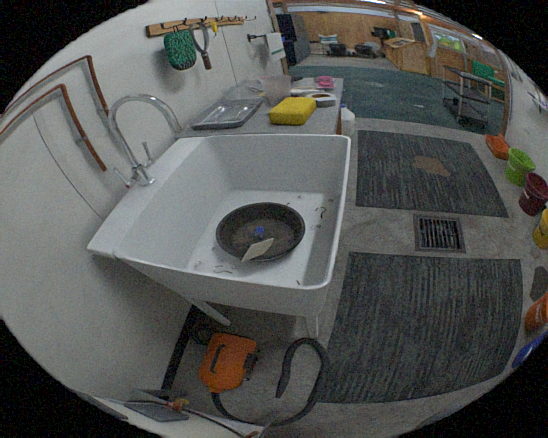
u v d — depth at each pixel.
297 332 1.201
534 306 0.850
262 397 0.922
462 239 1.452
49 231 0.513
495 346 0.842
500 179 1.798
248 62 1.486
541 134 1.224
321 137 0.870
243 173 1.083
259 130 0.935
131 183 0.704
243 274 0.860
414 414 0.636
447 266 1.334
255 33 1.436
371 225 1.634
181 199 0.866
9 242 0.358
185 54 0.758
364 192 1.838
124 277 0.823
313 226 0.957
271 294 0.562
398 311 1.198
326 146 0.897
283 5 5.261
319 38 6.770
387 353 1.030
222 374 0.877
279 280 0.831
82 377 0.436
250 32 1.357
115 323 0.742
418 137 2.325
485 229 1.470
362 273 1.395
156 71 0.761
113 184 0.748
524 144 1.670
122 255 0.617
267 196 1.113
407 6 3.109
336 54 6.657
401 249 1.477
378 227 1.616
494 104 3.335
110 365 0.634
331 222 0.976
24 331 0.293
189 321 1.226
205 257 0.925
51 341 0.406
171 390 0.851
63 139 0.504
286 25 4.451
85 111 0.543
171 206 0.819
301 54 5.362
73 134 0.534
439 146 2.191
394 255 1.450
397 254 1.457
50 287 0.493
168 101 0.905
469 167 1.938
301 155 0.952
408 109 2.869
